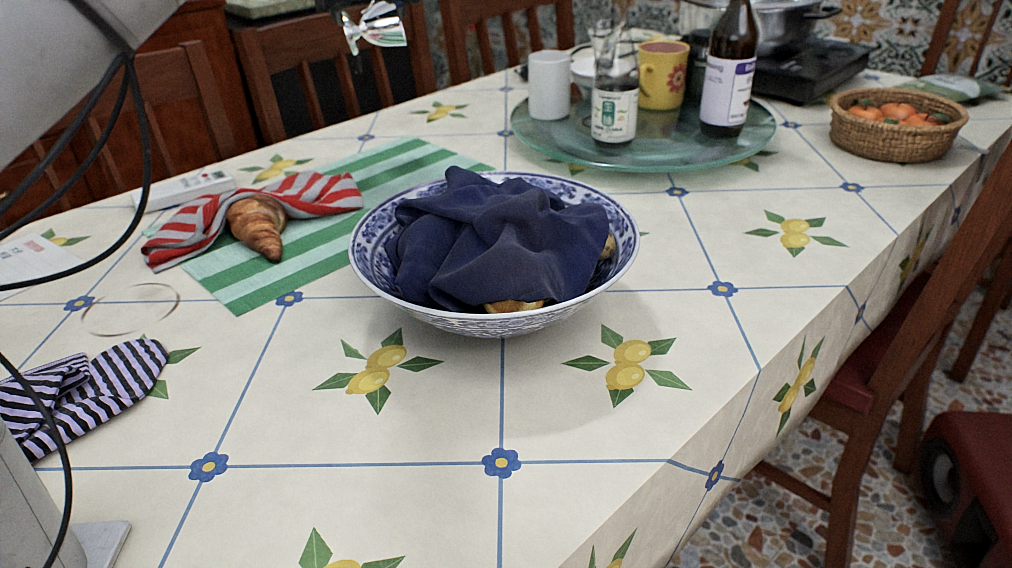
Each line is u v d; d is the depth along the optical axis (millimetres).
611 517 526
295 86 2319
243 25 2173
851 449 1100
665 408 620
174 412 639
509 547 505
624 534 551
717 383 646
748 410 662
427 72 1457
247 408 640
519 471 565
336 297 792
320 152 1167
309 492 555
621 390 642
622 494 541
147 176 385
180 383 674
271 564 500
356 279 823
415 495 548
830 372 835
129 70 347
